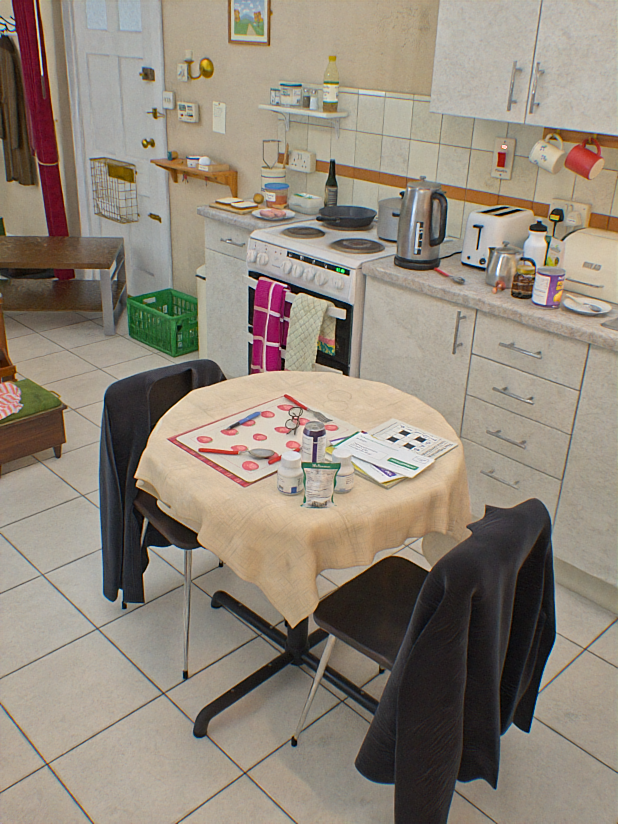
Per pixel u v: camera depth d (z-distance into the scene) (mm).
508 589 1655
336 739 2123
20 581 2672
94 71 4906
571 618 2588
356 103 3461
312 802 1949
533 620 1804
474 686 1659
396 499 1750
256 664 2361
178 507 1787
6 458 3219
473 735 1730
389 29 3242
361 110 3452
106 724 2145
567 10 2405
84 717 2164
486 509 1712
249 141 4039
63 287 5022
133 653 2386
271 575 1736
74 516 3027
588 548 2555
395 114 3327
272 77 3796
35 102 5044
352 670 2350
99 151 5098
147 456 1910
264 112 3902
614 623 2572
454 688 1614
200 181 4421
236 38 3895
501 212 2847
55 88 5269
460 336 2691
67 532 2933
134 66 4593
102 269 4556
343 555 1718
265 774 2018
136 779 1993
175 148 4503
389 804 1951
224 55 3996
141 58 4512
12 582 2666
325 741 2116
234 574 2740
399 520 1741
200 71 4143
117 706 2202
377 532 1723
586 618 2590
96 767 2021
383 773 1775
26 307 4662
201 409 2131
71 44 4947
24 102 5627
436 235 2798
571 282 2643
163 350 4505
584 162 2515
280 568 1716
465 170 3157
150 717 2170
